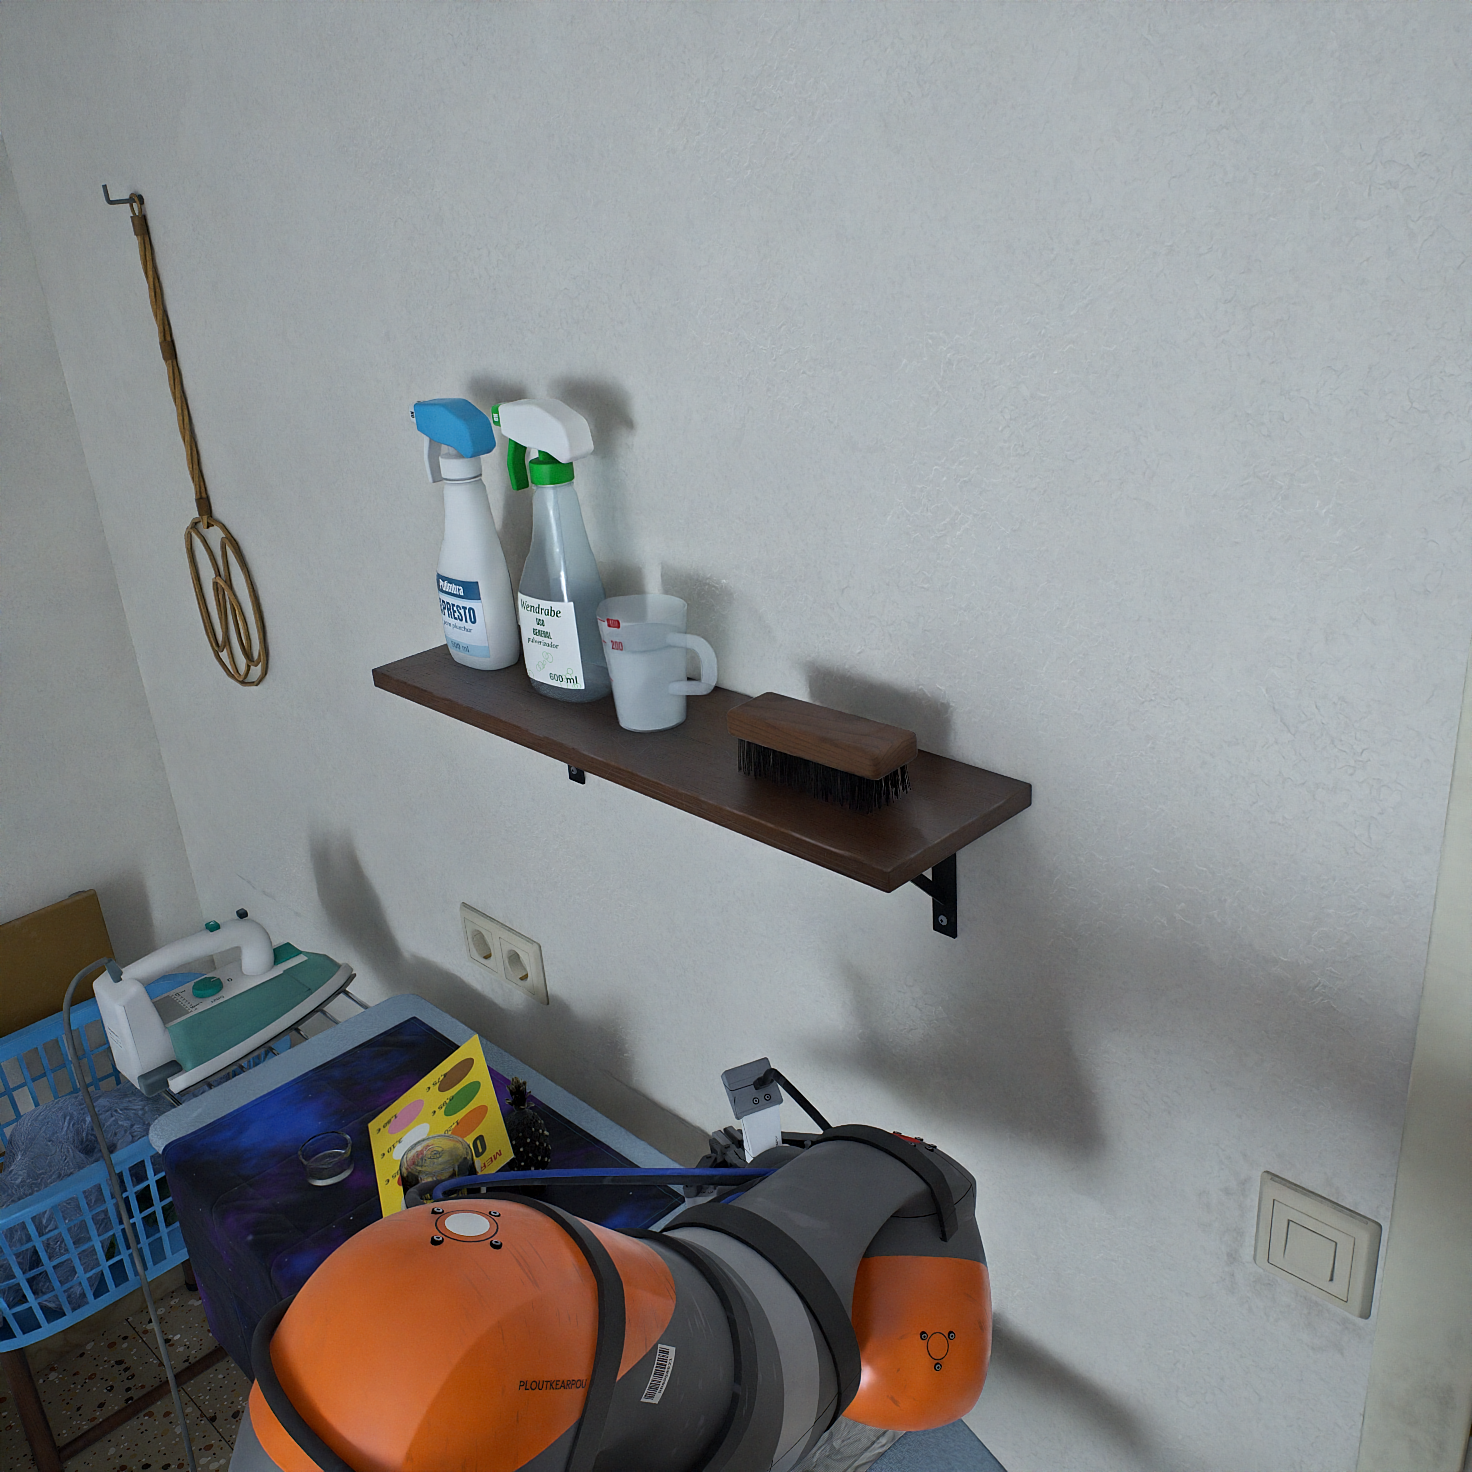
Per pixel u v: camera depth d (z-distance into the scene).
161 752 2.289
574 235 1.174
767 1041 1.358
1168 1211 1.063
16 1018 2.154
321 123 1.380
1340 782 0.850
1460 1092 0.848
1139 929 0.994
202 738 2.141
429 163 1.280
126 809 2.273
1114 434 0.880
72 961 2.195
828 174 0.969
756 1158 1.064
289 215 1.477
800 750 1.008
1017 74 0.847
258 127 1.463
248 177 1.510
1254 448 0.819
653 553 1.237
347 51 1.312
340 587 1.668
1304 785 0.867
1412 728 0.807
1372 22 0.703
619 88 1.082
